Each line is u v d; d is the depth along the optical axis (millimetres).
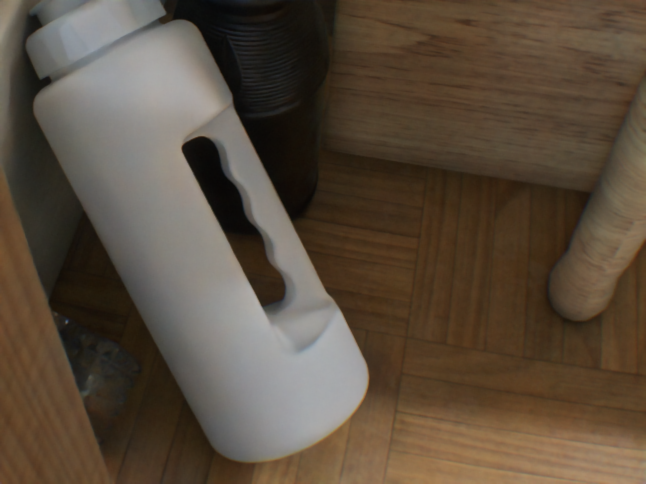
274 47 448
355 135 578
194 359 414
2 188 224
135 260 414
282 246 444
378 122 563
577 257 458
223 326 404
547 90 500
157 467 468
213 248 402
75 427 322
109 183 407
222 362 408
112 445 479
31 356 263
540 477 437
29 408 269
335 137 586
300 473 457
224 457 468
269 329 405
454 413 468
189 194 401
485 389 475
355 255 543
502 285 517
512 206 553
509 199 556
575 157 532
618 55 466
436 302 515
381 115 558
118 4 410
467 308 510
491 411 466
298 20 449
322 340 415
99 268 555
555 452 445
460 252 535
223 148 446
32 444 276
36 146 480
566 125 516
